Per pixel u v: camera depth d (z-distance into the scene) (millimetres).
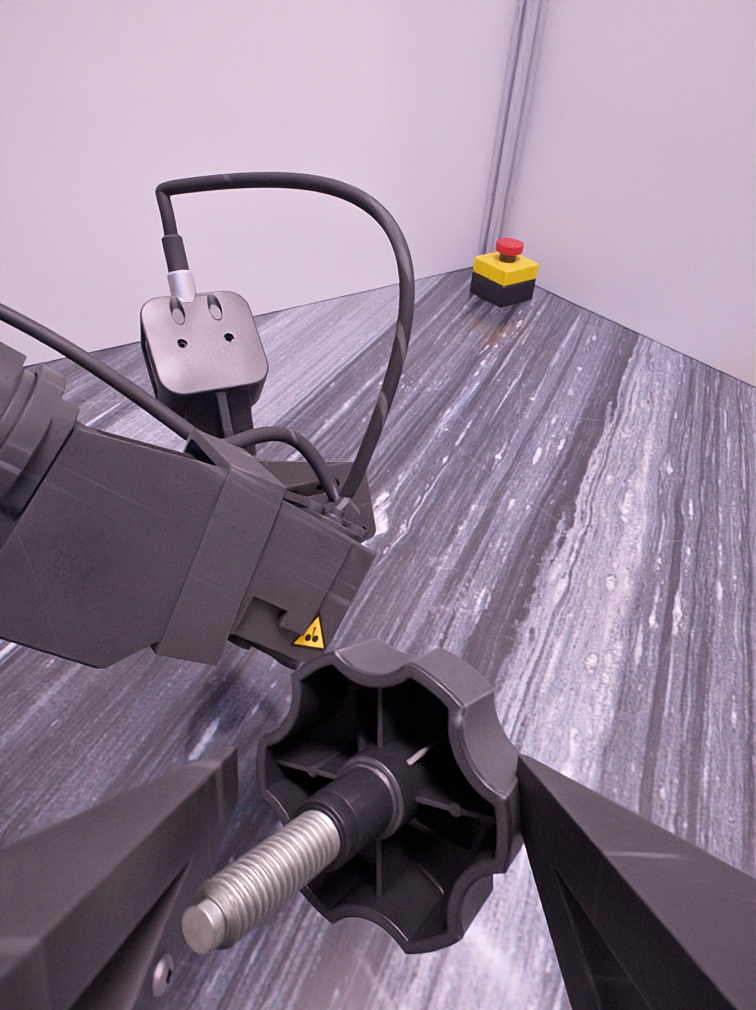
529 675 468
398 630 492
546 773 99
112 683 441
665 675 477
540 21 884
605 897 74
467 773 104
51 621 174
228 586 198
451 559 554
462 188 992
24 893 64
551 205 975
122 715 424
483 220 1049
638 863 73
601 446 702
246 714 430
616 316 950
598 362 854
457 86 894
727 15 723
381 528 578
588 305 982
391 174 904
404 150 897
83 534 175
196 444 233
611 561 565
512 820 102
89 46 631
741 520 621
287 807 123
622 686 467
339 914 116
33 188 664
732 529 610
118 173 702
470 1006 319
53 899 63
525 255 1044
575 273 981
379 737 116
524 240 1036
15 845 73
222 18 685
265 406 720
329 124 813
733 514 627
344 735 134
